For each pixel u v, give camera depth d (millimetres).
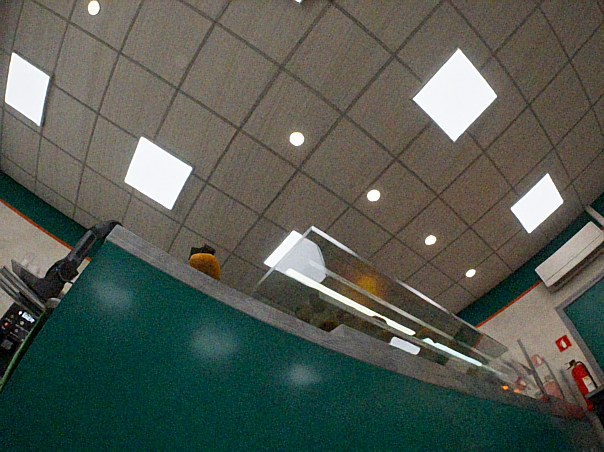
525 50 1855
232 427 319
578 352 2111
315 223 2865
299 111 2250
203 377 347
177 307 398
